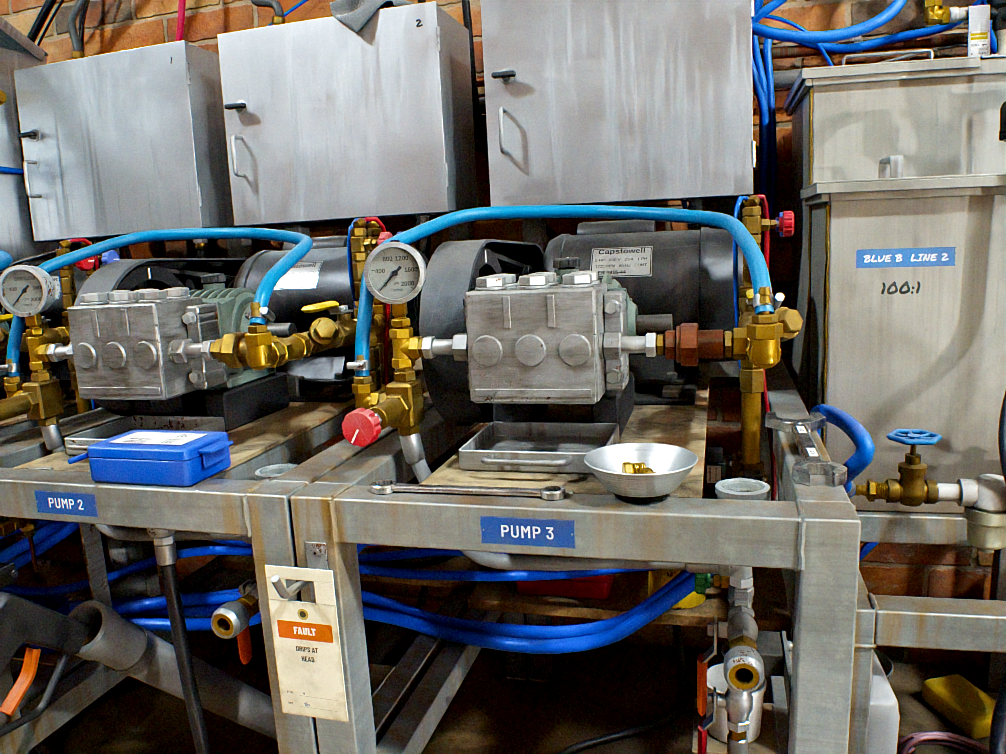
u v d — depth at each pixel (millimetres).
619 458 731
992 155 1090
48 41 1937
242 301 1062
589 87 1272
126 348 913
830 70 1115
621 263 1084
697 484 717
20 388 1003
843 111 1133
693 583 1011
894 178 941
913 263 970
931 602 782
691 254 1064
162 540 861
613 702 1586
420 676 1092
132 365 915
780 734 897
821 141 1149
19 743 966
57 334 1167
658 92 1245
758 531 631
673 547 652
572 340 766
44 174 1589
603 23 1247
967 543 1002
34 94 1561
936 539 1012
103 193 1558
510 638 1114
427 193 1378
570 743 1462
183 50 1453
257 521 758
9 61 1573
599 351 778
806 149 1211
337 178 1417
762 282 689
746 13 1188
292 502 743
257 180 1461
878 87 1114
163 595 1355
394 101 1363
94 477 813
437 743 1482
